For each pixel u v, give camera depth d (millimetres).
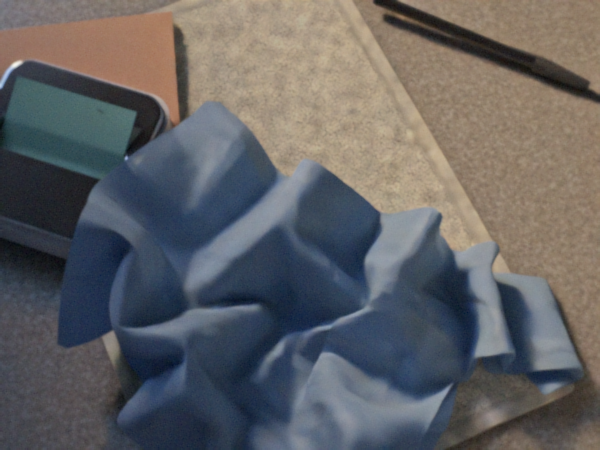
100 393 674
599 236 712
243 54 768
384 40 776
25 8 793
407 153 734
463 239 708
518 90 758
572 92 757
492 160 736
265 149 737
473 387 668
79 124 706
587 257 706
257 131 743
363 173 729
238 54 768
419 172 728
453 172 728
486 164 735
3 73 754
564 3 788
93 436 663
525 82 761
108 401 672
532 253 708
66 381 678
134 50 758
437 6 788
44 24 787
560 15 784
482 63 768
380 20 783
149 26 766
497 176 731
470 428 658
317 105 750
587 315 690
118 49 758
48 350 686
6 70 754
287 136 741
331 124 744
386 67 762
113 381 677
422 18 771
